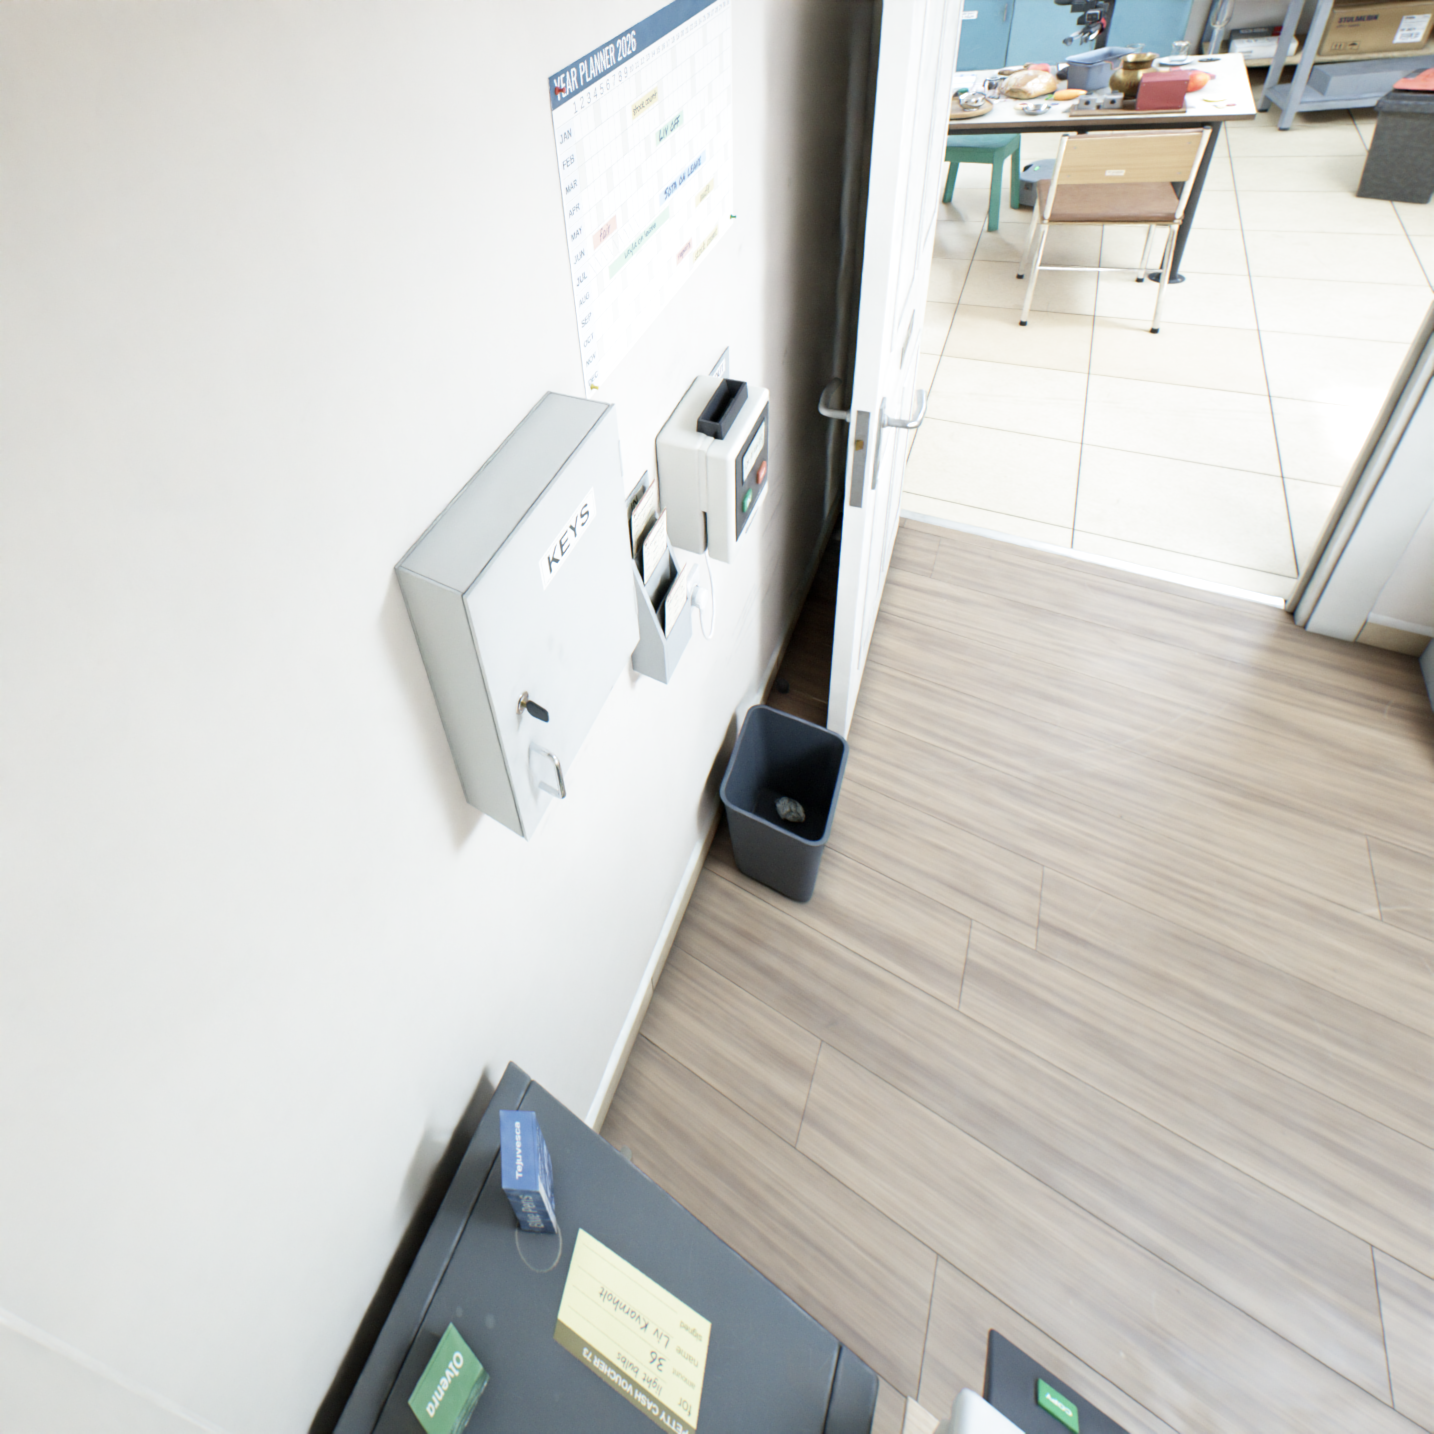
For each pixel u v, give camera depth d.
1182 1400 1.128
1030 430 2.762
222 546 0.542
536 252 0.814
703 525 1.205
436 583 0.672
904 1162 1.385
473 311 0.740
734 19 1.160
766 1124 1.466
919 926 1.660
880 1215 1.340
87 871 0.497
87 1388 0.536
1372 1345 1.128
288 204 0.540
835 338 2.165
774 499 1.883
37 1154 0.502
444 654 0.728
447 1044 0.946
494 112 0.715
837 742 1.752
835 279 2.038
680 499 1.199
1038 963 1.564
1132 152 2.794
